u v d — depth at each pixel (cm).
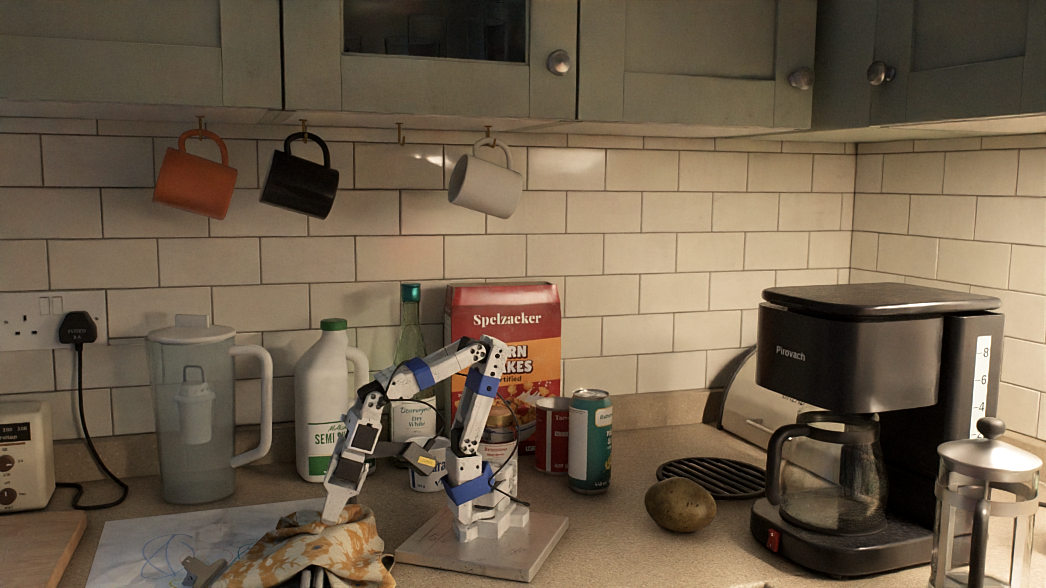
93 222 131.1
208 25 105.3
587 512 122.9
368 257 145.8
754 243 171.3
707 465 138.4
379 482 134.1
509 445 134.2
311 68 109.2
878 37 127.0
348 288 145.4
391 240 146.8
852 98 132.9
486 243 152.6
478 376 107.1
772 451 106.3
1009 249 143.4
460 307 141.5
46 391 132.0
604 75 122.7
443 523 114.4
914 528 108.3
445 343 146.6
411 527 116.9
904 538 105.2
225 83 106.0
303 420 132.3
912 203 162.9
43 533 108.2
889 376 100.2
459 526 109.6
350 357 136.4
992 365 106.1
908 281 164.5
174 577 101.3
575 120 123.4
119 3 101.8
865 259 175.2
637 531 116.4
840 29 134.9
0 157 126.0
